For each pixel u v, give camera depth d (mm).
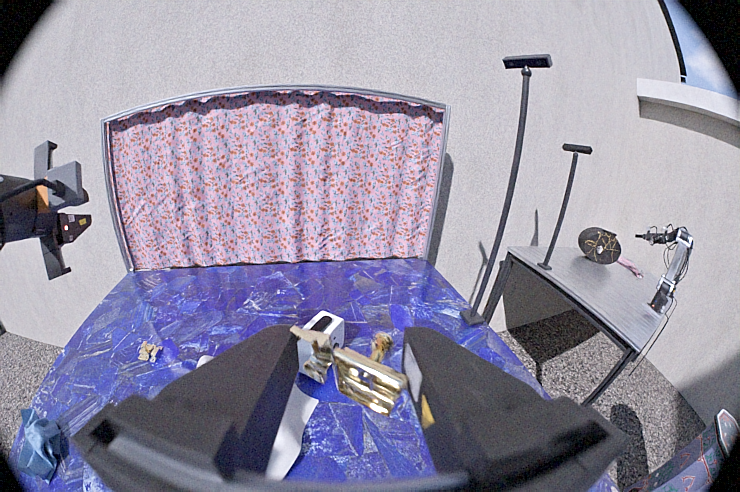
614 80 851
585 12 554
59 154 426
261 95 593
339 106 679
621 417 814
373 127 743
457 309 706
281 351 87
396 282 827
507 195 493
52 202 77
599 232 1058
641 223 1355
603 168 1227
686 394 611
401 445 335
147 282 660
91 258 722
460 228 1164
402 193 887
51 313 702
